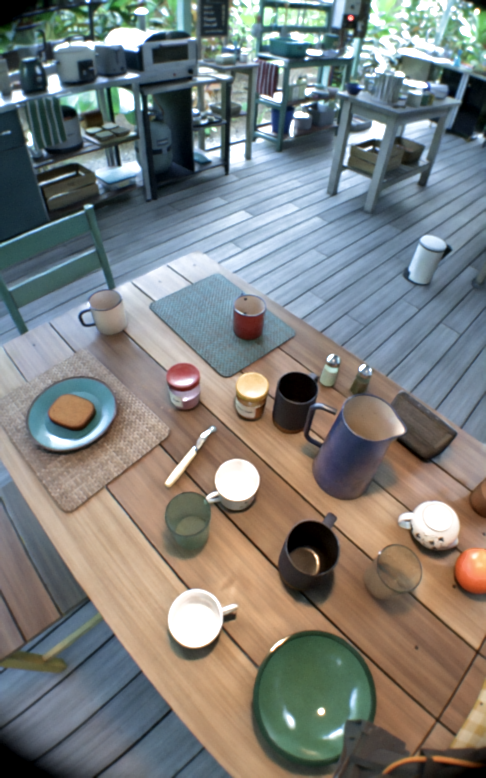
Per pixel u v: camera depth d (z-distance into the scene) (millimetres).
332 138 4314
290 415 778
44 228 1141
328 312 2262
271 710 504
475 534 716
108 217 2798
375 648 585
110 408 824
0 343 1929
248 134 3487
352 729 469
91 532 672
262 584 640
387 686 550
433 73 4784
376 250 2748
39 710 1002
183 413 849
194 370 815
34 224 2408
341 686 535
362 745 404
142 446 786
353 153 3021
